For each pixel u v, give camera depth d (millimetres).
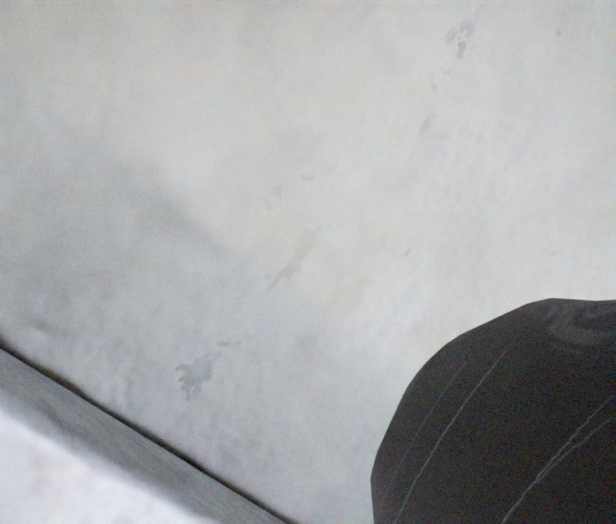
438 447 84
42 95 121
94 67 123
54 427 112
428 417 86
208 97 130
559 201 159
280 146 136
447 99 145
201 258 137
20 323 129
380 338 153
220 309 140
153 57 126
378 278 149
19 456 110
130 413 139
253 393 147
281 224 140
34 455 110
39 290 129
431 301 154
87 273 131
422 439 85
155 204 132
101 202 129
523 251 159
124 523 118
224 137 133
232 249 138
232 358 143
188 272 136
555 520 79
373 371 154
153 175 130
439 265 153
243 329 143
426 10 139
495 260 157
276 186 138
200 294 138
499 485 81
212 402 144
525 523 79
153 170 130
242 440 148
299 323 146
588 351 84
